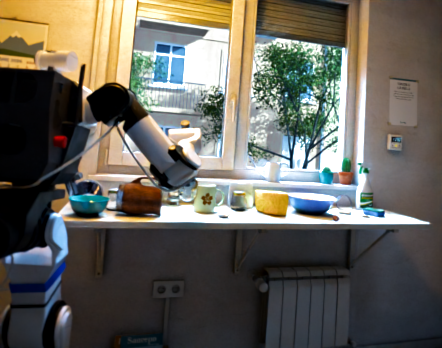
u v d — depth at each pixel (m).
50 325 1.104
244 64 2.159
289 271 1.954
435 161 2.378
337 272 2.019
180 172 1.133
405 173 2.308
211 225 1.499
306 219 1.697
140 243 1.846
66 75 1.796
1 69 0.947
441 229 2.361
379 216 1.880
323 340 1.956
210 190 1.686
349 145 2.322
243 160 2.124
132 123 1.094
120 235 1.822
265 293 1.958
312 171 2.244
